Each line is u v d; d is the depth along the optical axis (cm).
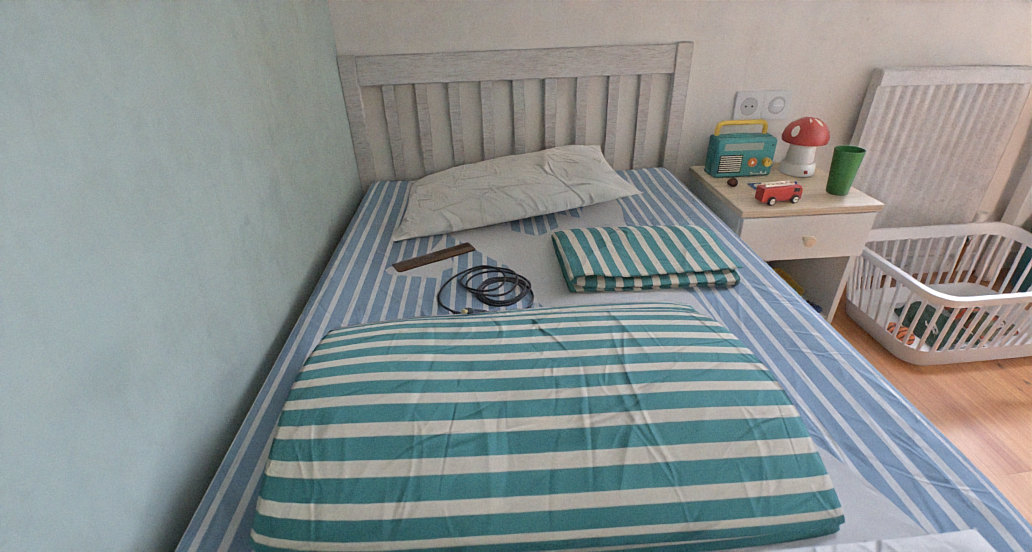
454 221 109.2
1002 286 151.3
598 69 132.3
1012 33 135.7
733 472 49.4
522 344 64.7
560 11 126.7
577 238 99.0
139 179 52.6
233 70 73.9
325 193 113.1
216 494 54.0
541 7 126.0
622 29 129.8
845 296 164.3
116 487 47.0
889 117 139.4
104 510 45.3
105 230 47.5
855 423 60.8
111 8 49.6
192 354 60.2
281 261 87.4
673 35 131.3
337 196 122.0
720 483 48.6
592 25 128.9
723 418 53.2
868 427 60.0
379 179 146.7
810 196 125.3
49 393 40.4
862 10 130.8
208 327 63.9
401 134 140.3
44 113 41.3
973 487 51.7
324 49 117.8
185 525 56.9
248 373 73.5
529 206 109.1
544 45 130.6
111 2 49.6
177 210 58.8
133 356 50.3
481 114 138.9
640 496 47.7
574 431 52.0
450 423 52.6
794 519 47.2
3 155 37.4
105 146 48.0
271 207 84.5
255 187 79.0
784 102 141.2
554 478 48.7
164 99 57.4
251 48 80.1
